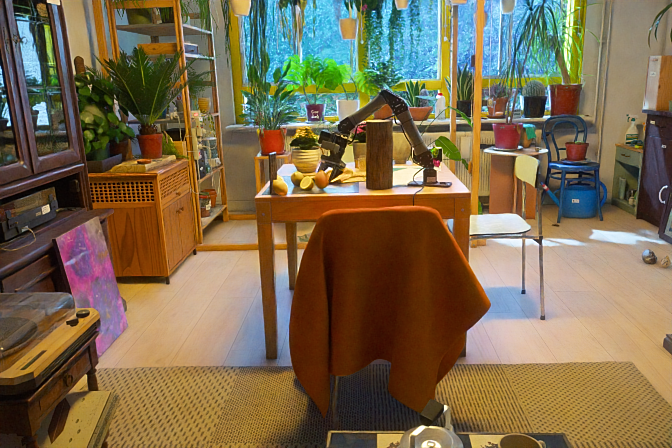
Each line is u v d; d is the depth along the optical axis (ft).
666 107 13.937
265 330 8.239
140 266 11.479
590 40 16.119
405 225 5.941
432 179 8.045
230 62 16.698
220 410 7.069
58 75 8.851
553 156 16.997
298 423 6.753
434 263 6.208
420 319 5.945
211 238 14.812
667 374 7.601
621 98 16.498
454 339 6.483
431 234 6.094
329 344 6.620
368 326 6.275
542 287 9.253
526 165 9.594
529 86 16.132
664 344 8.299
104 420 5.479
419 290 5.935
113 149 12.410
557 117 15.813
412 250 5.941
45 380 4.773
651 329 8.912
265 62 13.524
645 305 9.812
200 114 13.663
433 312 6.343
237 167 17.422
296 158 9.441
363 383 7.583
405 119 7.888
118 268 11.507
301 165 9.456
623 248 12.923
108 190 11.111
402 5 13.631
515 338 8.758
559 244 13.367
